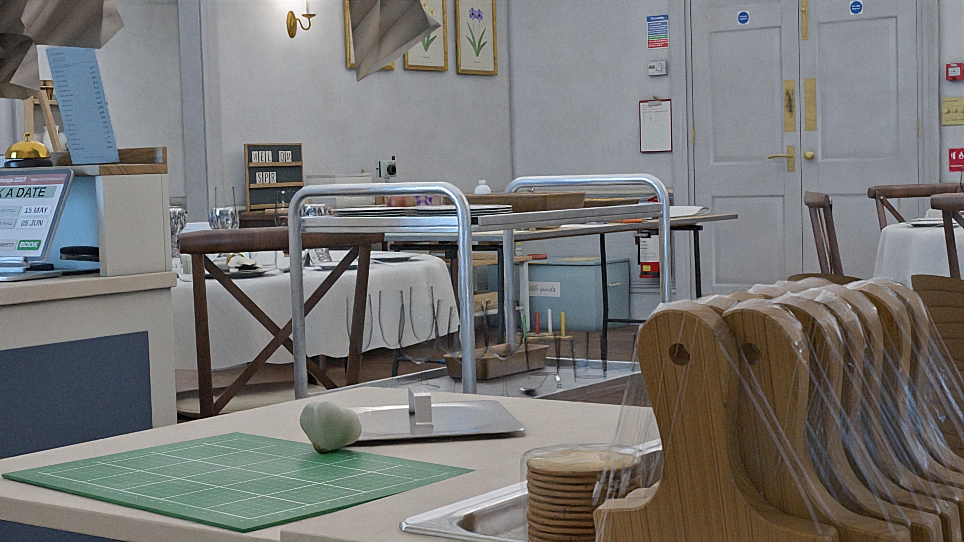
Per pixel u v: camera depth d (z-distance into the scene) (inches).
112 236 103.45
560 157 390.00
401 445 49.49
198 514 39.74
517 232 223.31
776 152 355.18
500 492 37.94
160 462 47.17
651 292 375.93
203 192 312.90
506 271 142.77
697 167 367.33
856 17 341.25
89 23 5.38
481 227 111.09
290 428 53.54
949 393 42.25
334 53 343.25
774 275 357.65
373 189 114.28
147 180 105.83
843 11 342.93
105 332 103.09
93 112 106.73
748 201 360.36
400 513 36.40
